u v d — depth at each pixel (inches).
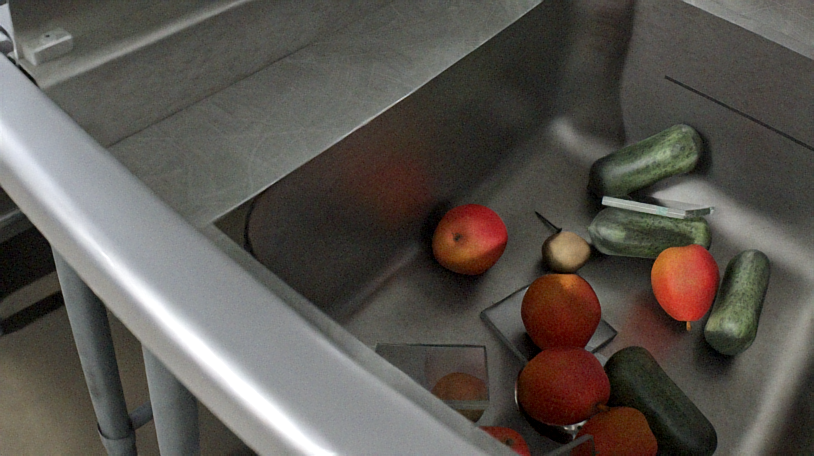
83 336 28.28
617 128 32.03
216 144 19.89
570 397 19.67
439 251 26.43
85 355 29.09
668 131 28.82
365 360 13.91
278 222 19.63
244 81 22.48
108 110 19.14
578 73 32.34
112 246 12.86
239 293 12.01
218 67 21.60
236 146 19.84
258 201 18.24
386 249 26.06
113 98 19.10
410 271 26.98
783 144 25.65
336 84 22.45
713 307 24.00
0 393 45.74
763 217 26.96
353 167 21.41
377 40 24.69
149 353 20.77
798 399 19.19
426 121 23.81
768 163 26.39
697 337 23.65
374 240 24.89
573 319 22.14
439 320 25.52
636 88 30.69
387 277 26.28
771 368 21.58
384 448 9.38
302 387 10.37
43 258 57.46
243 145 19.88
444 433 9.57
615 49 30.97
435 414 12.70
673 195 29.94
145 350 20.89
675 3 28.09
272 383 10.43
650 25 29.29
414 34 25.07
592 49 31.58
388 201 24.30
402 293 26.32
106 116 19.17
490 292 26.61
